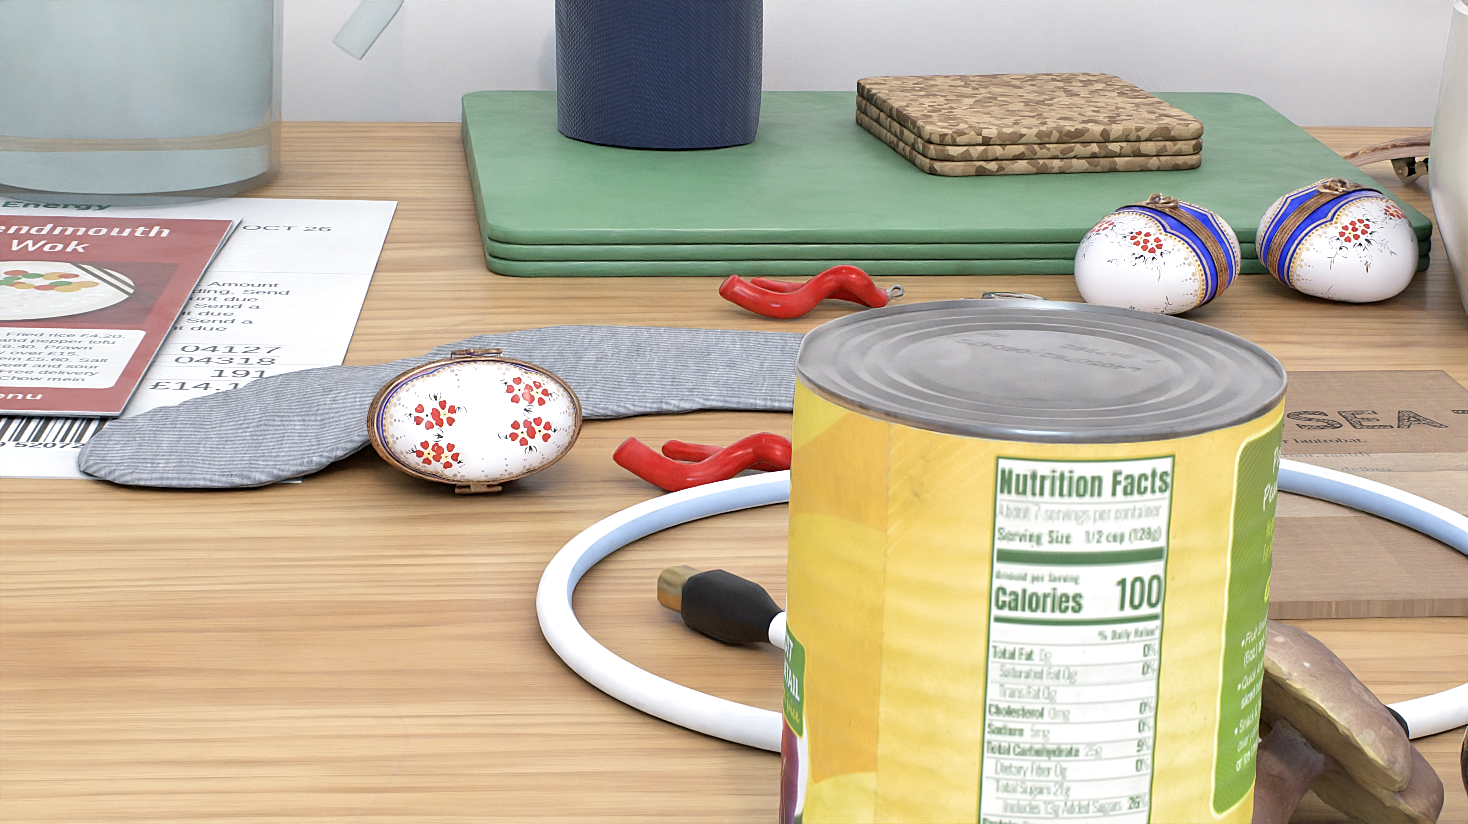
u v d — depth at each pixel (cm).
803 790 50.4
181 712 62.5
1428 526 73.0
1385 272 94.1
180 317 90.2
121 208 102.8
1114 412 47.7
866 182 102.6
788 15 120.2
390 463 75.5
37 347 85.8
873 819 49.0
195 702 63.0
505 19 119.1
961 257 97.3
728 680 64.8
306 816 57.9
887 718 48.4
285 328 89.4
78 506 74.3
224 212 102.6
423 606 68.5
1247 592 48.8
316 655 65.6
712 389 83.6
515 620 67.8
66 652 65.4
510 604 68.8
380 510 74.6
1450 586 70.2
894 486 47.4
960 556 47.2
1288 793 56.2
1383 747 54.1
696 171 103.6
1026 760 47.8
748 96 107.4
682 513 73.7
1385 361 89.3
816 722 49.7
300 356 86.6
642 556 72.0
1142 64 122.1
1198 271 91.4
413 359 85.4
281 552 71.6
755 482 75.1
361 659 65.4
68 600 68.3
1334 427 81.6
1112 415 47.6
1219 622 48.3
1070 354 50.6
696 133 106.4
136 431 78.6
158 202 103.7
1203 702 48.5
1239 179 104.5
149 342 86.6
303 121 117.0
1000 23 121.1
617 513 72.4
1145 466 46.7
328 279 94.6
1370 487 74.6
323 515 74.1
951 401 48.0
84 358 84.9
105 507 74.3
